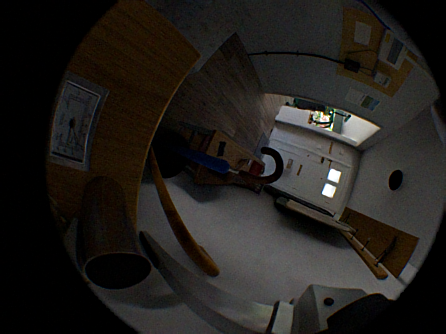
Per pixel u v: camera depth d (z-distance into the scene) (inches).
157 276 3.44
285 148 100.89
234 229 14.25
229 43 31.64
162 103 3.20
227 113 49.10
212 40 8.51
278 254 11.42
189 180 24.63
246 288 5.51
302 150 94.24
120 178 2.49
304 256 11.81
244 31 29.52
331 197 76.79
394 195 22.39
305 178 88.94
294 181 91.95
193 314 2.05
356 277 5.81
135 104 2.35
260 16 20.76
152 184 14.06
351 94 35.06
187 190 19.28
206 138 29.16
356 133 89.73
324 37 19.46
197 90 32.19
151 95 2.71
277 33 26.52
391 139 31.90
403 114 17.50
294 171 93.68
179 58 2.84
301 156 93.71
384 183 32.66
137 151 2.95
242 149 34.96
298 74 43.58
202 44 7.99
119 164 2.39
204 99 36.14
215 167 14.55
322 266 9.55
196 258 4.42
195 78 29.42
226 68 37.35
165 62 2.51
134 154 2.87
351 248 15.29
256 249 11.41
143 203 9.28
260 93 65.87
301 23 18.46
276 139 105.36
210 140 23.01
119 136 2.20
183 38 2.43
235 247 10.59
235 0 6.04
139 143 2.94
